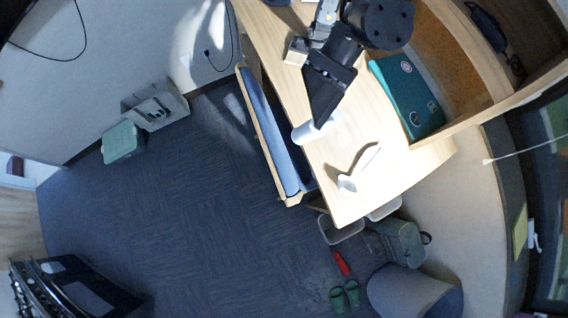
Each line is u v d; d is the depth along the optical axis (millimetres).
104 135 1189
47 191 1206
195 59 1075
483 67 225
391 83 593
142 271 1104
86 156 1311
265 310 1066
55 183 1234
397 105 572
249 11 694
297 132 406
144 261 1125
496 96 218
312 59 246
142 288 1066
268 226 1214
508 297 243
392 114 585
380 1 142
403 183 530
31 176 1232
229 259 1157
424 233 794
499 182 372
